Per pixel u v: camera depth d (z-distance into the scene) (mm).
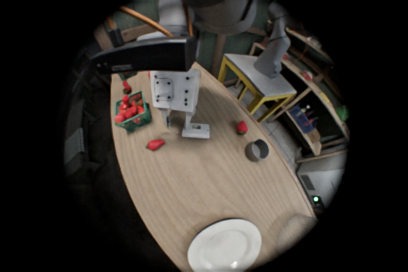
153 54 56
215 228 163
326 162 666
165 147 255
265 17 621
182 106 193
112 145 1053
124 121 209
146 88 347
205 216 188
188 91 172
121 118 205
